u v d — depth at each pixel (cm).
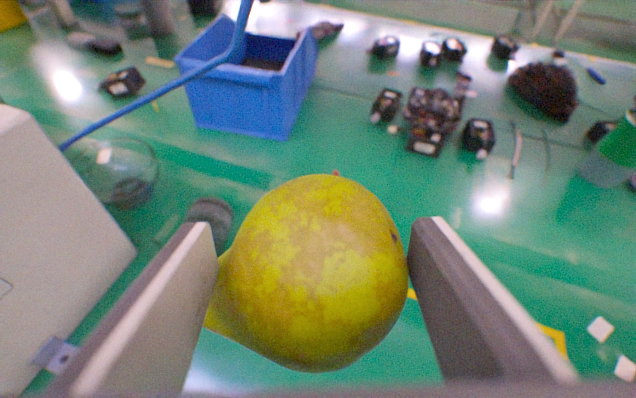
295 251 7.9
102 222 38.4
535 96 77.5
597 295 46.2
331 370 8.6
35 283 32.4
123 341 5.3
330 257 7.8
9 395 33.2
